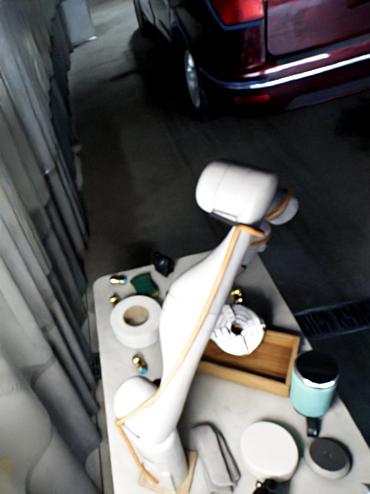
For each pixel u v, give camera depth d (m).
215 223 2.561
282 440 0.881
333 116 2.962
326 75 2.405
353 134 2.748
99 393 1.977
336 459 0.842
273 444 0.881
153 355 1.186
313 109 3.105
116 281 1.418
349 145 2.681
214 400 1.038
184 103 3.850
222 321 1.082
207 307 0.653
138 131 3.746
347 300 1.910
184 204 2.790
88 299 2.444
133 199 3.019
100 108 4.389
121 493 0.953
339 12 2.214
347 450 0.872
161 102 4.021
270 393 1.006
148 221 2.784
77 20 6.237
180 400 0.717
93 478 1.706
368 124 2.772
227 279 0.660
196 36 2.736
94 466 1.739
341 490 0.827
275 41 2.333
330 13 2.220
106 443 1.793
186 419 1.026
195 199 2.791
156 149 3.420
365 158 2.547
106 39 6.132
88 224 2.977
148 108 4.018
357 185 2.407
